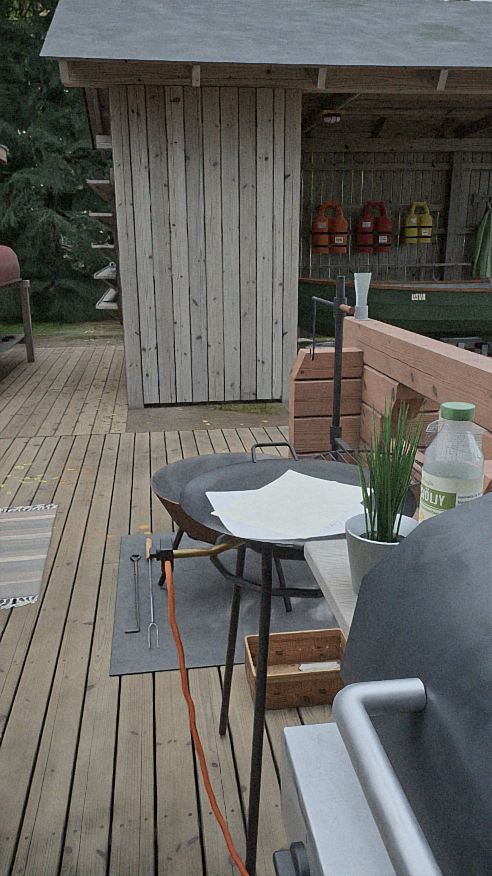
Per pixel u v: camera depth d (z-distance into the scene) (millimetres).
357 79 4811
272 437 4448
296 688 1850
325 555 881
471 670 448
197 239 4951
